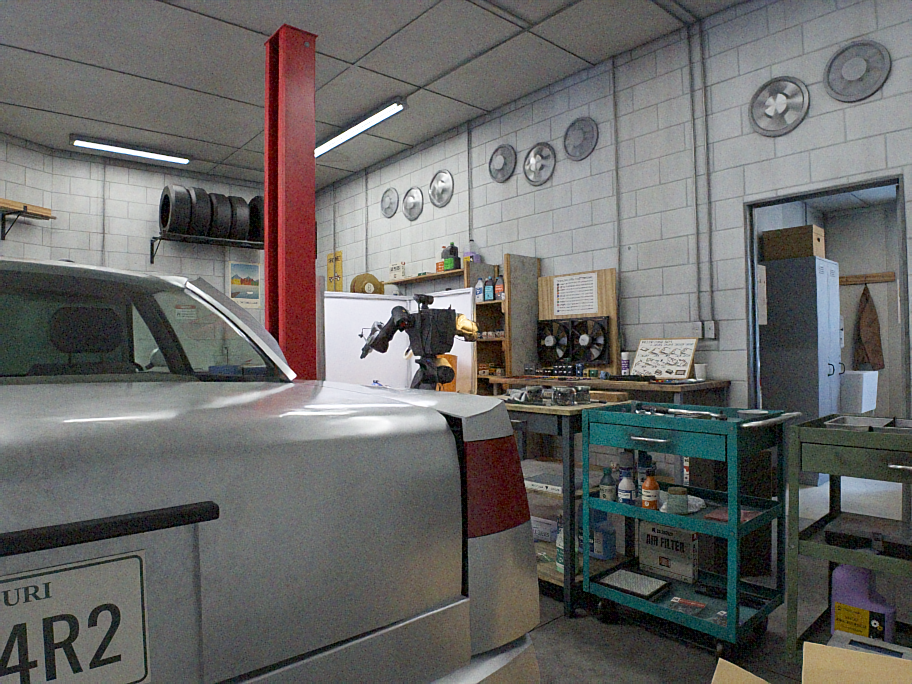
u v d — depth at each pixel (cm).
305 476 75.3
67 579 57.5
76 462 59.1
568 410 232.5
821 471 166.1
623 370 423.6
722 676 132.5
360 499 80.3
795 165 349.7
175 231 652.0
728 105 380.9
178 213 642.5
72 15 371.0
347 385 135.9
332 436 80.2
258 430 74.1
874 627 174.7
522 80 489.3
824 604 236.7
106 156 651.2
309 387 123.5
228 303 188.0
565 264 487.3
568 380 405.9
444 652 89.1
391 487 84.1
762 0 361.6
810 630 185.7
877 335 550.0
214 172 725.3
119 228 661.4
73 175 630.2
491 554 95.9
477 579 94.5
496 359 542.9
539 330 479.0
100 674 59.1
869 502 388.6
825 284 453.3
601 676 190.4
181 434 67.8
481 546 94.8
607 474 231.1
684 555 236.4
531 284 499.0
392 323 376.9
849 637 170.5
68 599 57.5
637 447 213.2
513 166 528.7
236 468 69.5
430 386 400.4
